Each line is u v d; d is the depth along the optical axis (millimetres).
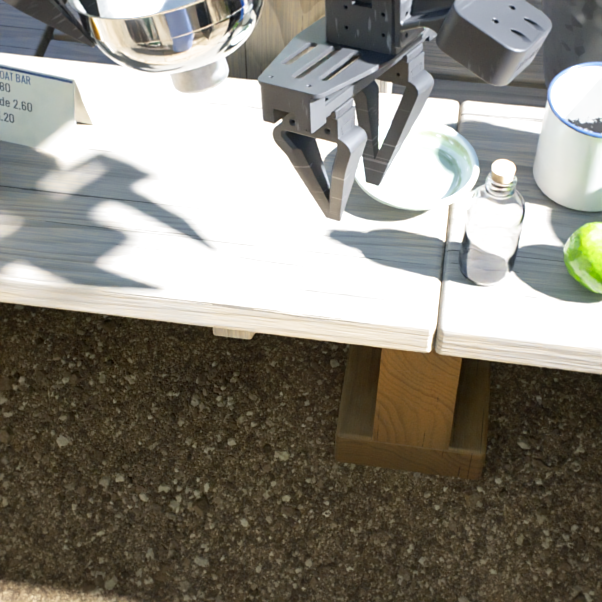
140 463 1688
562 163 899
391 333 867
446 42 655
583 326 855
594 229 853
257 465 1679
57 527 1661
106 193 937
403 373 1557
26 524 1664
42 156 963
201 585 1624
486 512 1641
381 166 788
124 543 1649
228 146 971
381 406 1591
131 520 1660
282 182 946
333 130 694
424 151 955
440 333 860
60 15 773
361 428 1636
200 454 1689
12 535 1659
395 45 685
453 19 646
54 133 957
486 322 857
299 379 1724
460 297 871
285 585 1619
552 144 898
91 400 1724
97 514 1665
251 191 939
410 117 764
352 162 711
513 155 965
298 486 1666
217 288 876
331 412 1704
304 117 668
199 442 1695
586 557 1615
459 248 902
